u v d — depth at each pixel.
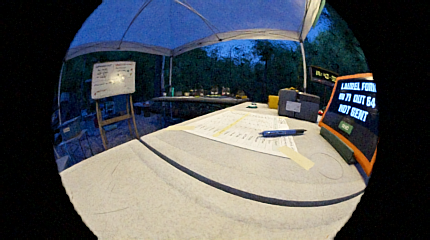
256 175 0.085
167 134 0.172
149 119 3.111
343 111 0.096
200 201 0.059
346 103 0.086
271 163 0.099
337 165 0.058
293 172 0.078
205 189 0.071
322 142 0.127
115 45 0.931
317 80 0.939
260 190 0.067
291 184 0.065
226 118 0.286
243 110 0.433
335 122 0.122
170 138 0.158
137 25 0.921
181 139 0.156
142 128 2.259
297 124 0.246
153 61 14.654
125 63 1.206
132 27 0.885
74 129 0.359
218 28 1.459
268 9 0.746
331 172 0.055
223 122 0.248
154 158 0.103
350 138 0.060
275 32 1.117
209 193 0.067
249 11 0.915
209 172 0.091
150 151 0.118
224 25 1.355
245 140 0.155
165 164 0.096
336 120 0.119
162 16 1.069
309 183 0.058
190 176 0.086
